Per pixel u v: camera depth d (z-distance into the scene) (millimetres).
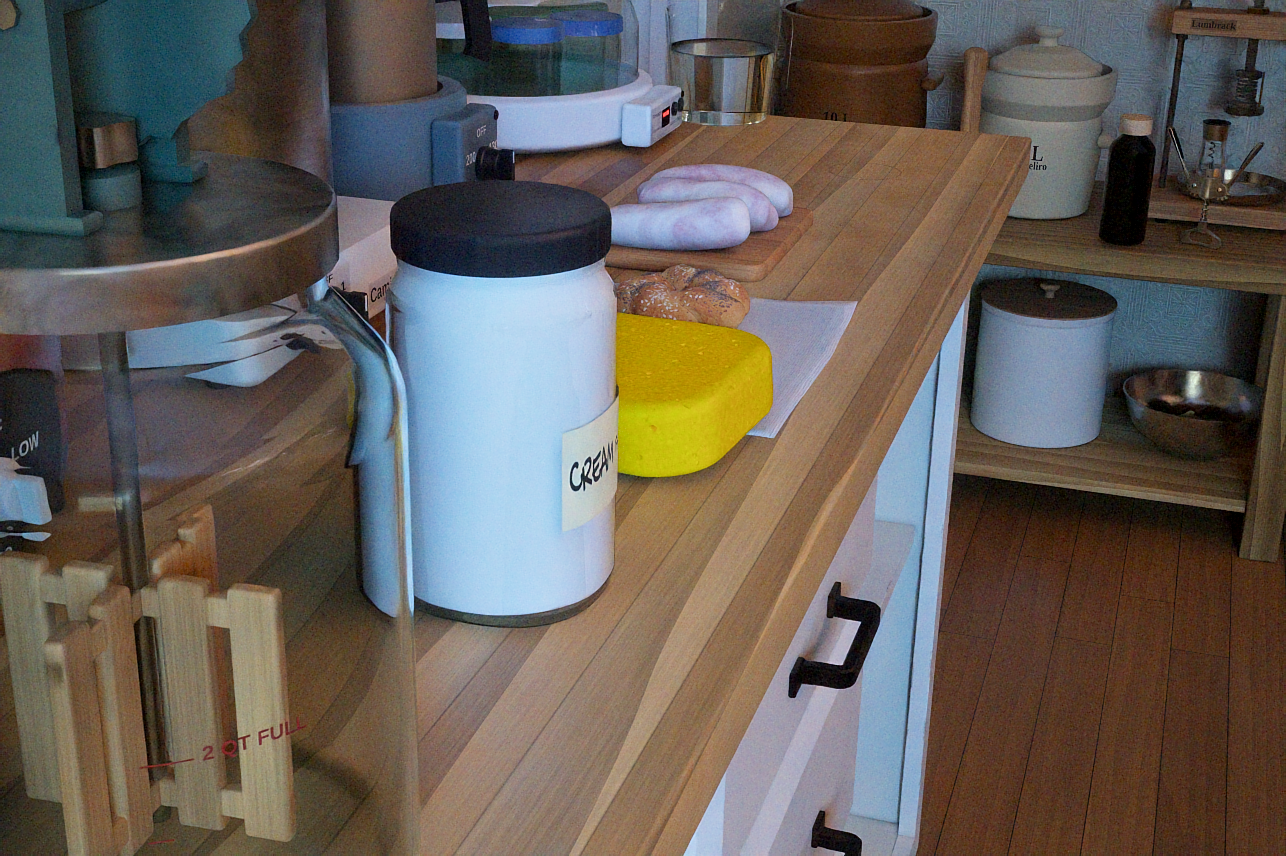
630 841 597
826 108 2919
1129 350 3268
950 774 2264
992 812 2186
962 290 1264
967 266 1274
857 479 920
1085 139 2857
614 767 639
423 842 594
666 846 620
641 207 1226
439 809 612
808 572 818
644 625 740
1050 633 2622
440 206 709
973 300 3327
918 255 1266
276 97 993
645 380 891
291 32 993
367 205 1135
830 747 1109
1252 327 3183
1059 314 2966
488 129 1312
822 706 1079
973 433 3101
